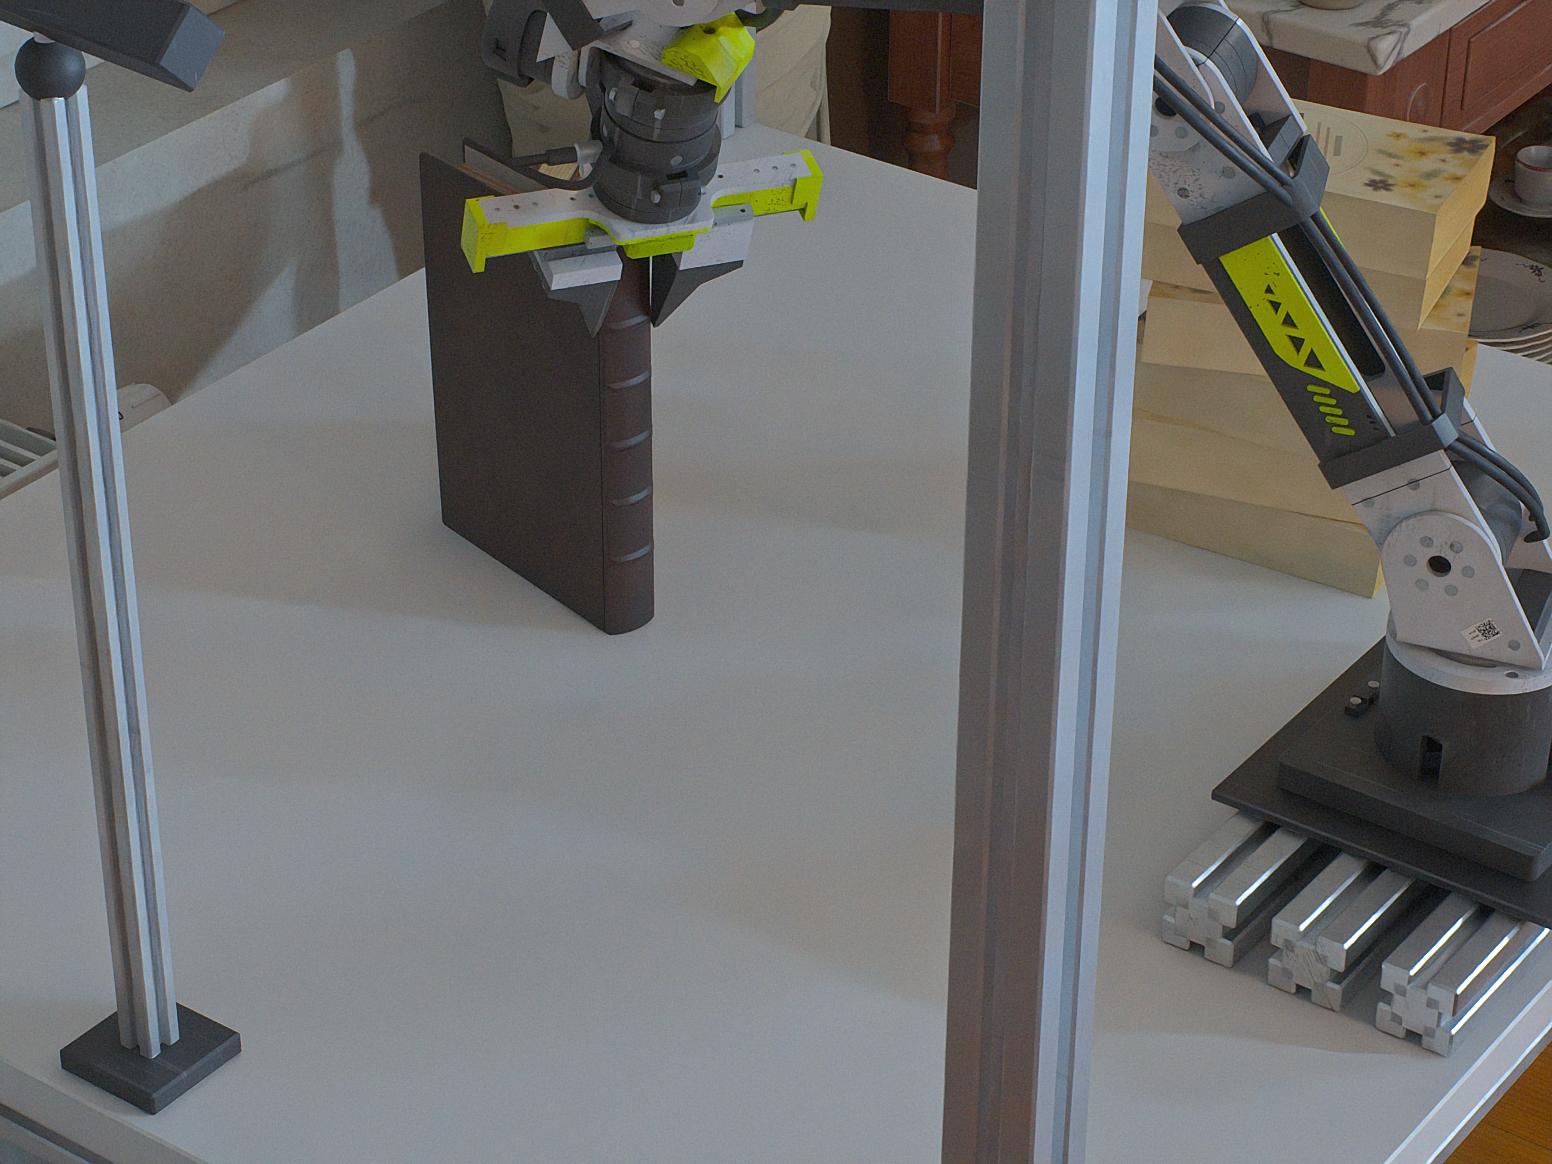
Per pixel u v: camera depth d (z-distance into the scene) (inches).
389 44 110.29
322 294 111.42
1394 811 72.50
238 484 87.49
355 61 109.27
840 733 78.74
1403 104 122.58
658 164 73.64
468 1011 70.59
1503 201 160.90
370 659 81.06
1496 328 146.22
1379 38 117.94
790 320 94.80
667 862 74.74
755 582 83.92
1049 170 46.16
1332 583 83.90
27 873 74.25
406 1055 69.45
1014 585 49.92
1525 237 159.09
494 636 81.90
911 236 98.97
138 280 104.56
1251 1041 70.00
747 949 72.30
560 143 108.92
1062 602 49.13
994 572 49.55
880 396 91.41
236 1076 68.88
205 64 56.79
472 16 113.09
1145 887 74.14
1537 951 71.83
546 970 71.69
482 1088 68.64
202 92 106.05
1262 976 71.70
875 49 132.44
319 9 111.24
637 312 78.19
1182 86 66.84
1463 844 71.85
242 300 108.50
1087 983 53.64
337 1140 67.36
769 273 97.05
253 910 73.26
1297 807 73.36
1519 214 161.00
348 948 72.23
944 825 75.91
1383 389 72.14
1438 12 120.30
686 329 94.34
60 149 59.10
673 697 79.87
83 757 77.76
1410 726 72.69
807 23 112.03
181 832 75.49
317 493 87.16
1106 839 75.53
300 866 74.52
